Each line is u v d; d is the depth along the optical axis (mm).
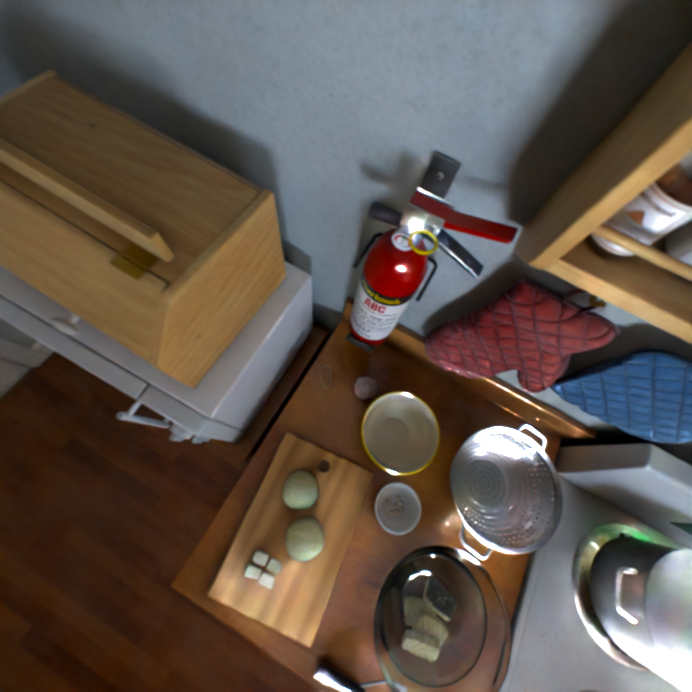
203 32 340
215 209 376
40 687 1115
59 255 363
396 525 583
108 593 1226
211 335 445
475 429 679
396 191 385
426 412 628
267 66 335
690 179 203
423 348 657
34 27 469
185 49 369
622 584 520
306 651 519
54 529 1282
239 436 691
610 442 620
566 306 351
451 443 664
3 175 364
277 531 560
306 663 514
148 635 1193
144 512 1333
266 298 546
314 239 559
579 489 651
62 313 510
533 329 387
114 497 1342
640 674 549
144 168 388
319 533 548
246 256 415
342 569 565
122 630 1191
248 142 443
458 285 468
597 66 215
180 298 342
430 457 588
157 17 353
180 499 1363
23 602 1192
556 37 214
